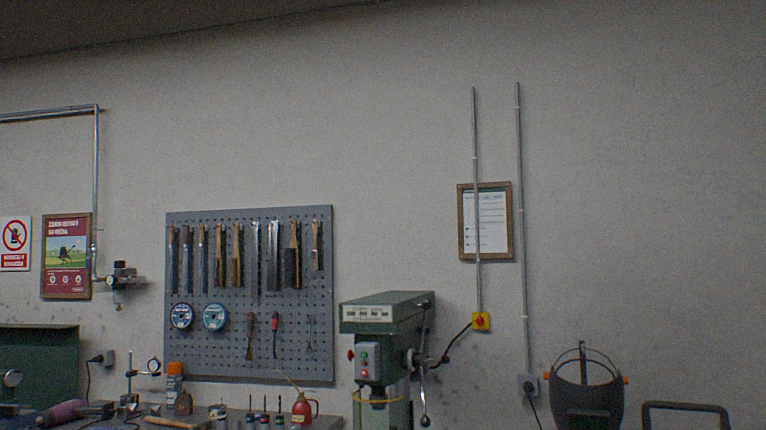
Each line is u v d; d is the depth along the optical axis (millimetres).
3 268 2870
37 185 2855
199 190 2555
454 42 2225
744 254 1871
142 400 2576
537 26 2128
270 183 2444
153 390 2561
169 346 2513
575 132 2060
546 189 2078
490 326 2110
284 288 2354
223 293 2445
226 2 2574
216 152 2540
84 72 2807
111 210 2703
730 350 1866
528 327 2067
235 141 2513
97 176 2673
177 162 2603
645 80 1998
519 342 2073
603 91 2039
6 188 2917
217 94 2558
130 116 2703
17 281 2853
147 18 2708
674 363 1913
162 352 2560
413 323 1827
